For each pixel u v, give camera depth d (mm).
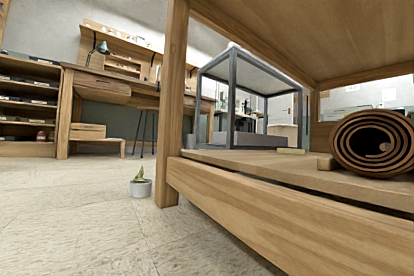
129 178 806
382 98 2800
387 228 95
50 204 437
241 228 208
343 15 613
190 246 310
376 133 257
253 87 1546
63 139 1218
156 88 1690
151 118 2252
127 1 2036
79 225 350
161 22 2334
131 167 1102
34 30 1482
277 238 163
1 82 1118
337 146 202
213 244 319
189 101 1930
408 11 539
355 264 106
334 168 238
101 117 1878
